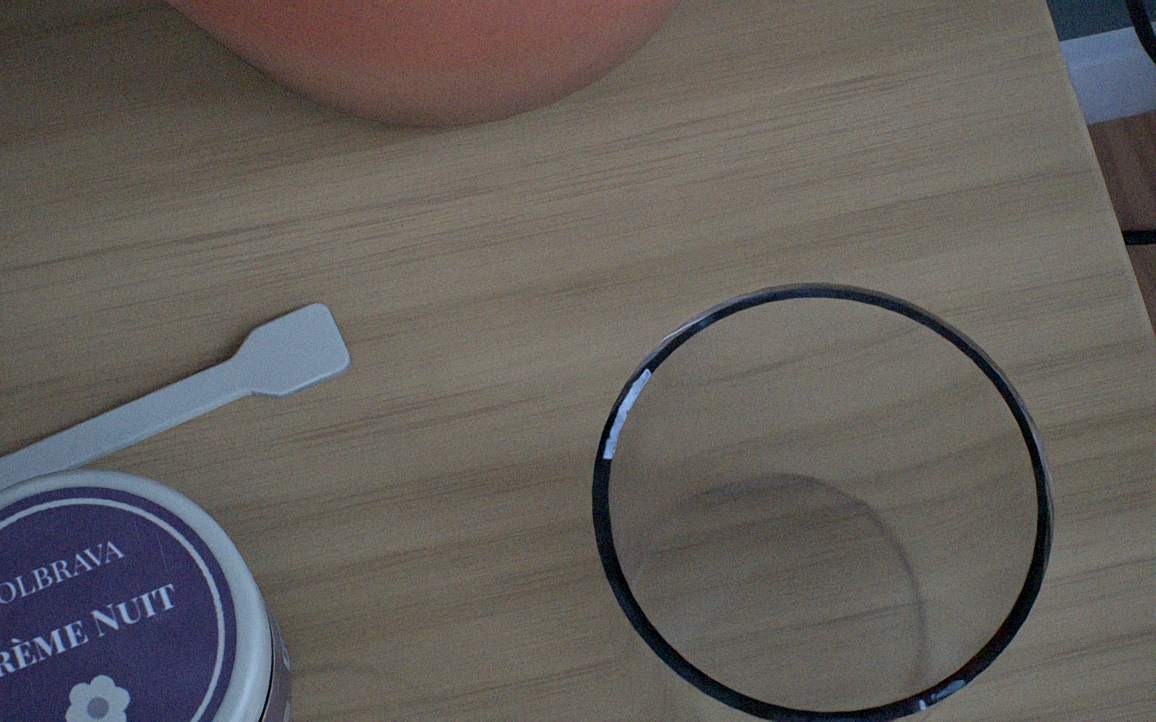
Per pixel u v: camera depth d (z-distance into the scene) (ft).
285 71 1.436
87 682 1.303
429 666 1.470
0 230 1.565
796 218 1.566
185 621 1.314
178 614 1.315
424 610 1.481
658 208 1.568
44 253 1.560
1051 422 1.520
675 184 1.574
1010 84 1.597
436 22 1.314
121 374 1.532
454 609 1.481
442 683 1.466
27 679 1.304
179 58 1.605
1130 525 1.497
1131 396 1.525
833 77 1.599
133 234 1.564
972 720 1.458
